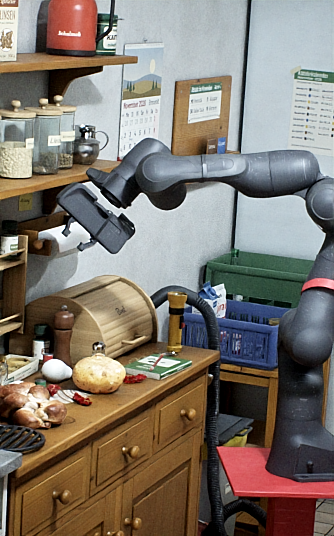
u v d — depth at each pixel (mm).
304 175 3587
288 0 5459
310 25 5442
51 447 3298
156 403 3908
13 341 4054
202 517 4881
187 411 4062
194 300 4452
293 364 3685
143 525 3937
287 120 5527
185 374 4007
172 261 5152
